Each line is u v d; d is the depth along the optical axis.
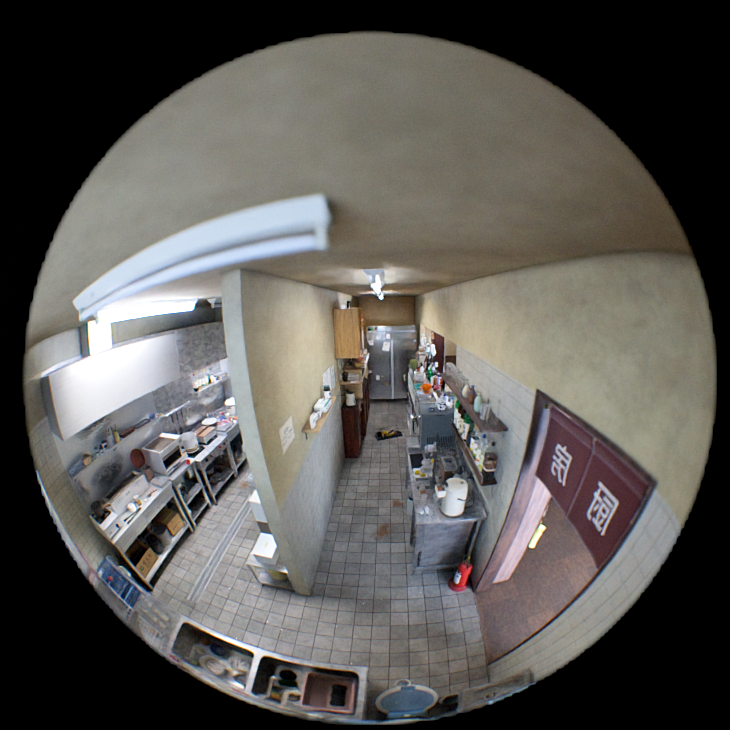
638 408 0.520
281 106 0.156
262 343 1.479
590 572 1.432
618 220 0.307
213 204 0.387
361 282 2.625
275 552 1.896
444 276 2.089
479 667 0.896
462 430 2.474
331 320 3.526
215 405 4.131
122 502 1.547
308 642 1.329
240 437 4.328
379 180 0.400
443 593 1.841
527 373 1.380
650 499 0.369
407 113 0.191
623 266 0.521
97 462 1.514
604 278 0.647
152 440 2.533
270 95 0.129
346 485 3.670
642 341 0.494
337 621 1.594
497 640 1.148
